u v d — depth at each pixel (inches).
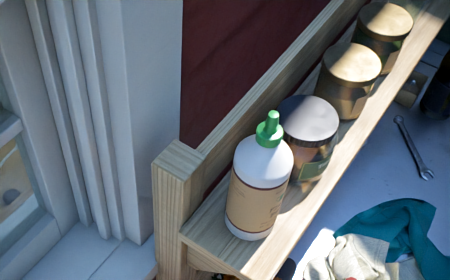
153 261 31.04
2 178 45.30
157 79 22.53
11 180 45.18
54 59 21.57
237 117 25.80
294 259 40.10
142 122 23.35
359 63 28.02
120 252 31.08
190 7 23.21
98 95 21.70
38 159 25.39
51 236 30.15
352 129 29.58
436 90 46.37
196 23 24.94
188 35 24.81
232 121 25.65
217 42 27.47
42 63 21.79
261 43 33.21
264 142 20.62
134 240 31.01
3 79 21.63
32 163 26.06
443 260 39.38
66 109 23.97
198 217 26.12
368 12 30.57
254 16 30.71
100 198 27.81
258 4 29.52
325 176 27.65
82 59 20.64
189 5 23.08
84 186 28.88
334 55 28.37
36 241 29.03
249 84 35.34
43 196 28.38
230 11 27.19
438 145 46.79
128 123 22.54
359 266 37.93
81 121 23.07
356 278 37.20
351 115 29.38
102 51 20.18
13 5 19.33
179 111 26.07
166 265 30.52
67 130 24.86
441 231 41.60
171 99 24.65
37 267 30.28
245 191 22.35
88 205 30.37
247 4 28.42
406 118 48.66
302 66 30.80
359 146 28.87
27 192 36.11
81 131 23.71
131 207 28.14
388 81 31.85
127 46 19.35
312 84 31.65
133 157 24.37
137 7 18.65
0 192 44.44
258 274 24.33
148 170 26.48
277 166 21.26
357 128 29.62
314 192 27.05
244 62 32.33
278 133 20.63
